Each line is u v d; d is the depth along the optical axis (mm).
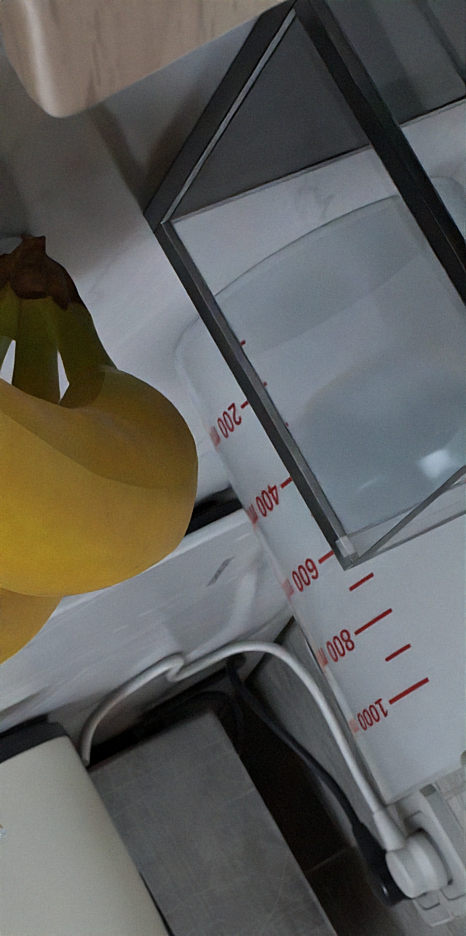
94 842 1212
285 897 1504
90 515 395
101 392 445
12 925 1193
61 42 161
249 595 1207
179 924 1496
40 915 1195
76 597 857
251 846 1508
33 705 1185
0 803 1203
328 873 1699
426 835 1326
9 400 374
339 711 1424
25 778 1208
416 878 1320
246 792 1514
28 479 377
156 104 457
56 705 1231
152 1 162
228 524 870
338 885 1686
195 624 1207
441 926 1451
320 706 1343
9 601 440
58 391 490
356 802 1502
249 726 1705
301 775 1620
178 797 1510
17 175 455
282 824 1771
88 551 399
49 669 974
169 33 169
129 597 902
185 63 444
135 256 545
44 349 487
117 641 998
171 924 1496
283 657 1347
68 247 513
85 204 492
